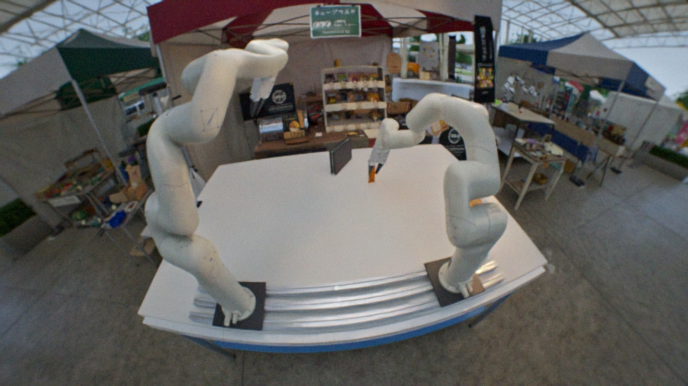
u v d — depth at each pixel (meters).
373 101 1.937
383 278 0.640
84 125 2.166
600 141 2.814
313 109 1.820
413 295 0.594
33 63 0.589
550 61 2.417
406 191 1.071
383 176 1.193
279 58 0.497
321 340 0.495
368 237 0.830
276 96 1.910
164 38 0.931
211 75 0.287
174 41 1.231
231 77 0.332
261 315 0.517
